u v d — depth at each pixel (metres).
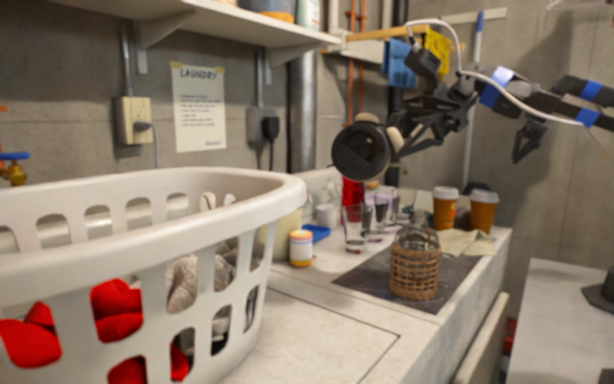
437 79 0.642
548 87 1.796
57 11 0.835
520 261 1.996
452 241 1.001
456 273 0.821
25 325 0.372
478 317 0.908
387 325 0.621
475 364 0.795
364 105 1.985
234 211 0.394
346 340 0.578
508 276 2.044
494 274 1.014
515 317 2.058
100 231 0.728
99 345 0.332
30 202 0.508
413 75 1.794
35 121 0.828
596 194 1.756
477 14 1.910
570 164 1.795
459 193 2.126
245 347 0.526
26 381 0.310
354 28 1.809
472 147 2.044
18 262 0.254
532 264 1.218
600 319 0.895
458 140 2.081
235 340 0.496
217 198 0.671
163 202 0.663
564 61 1.744
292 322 0.628
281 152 1.503
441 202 1.086
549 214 1.880
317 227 1.106
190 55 1.115
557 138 1.808
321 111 1.683
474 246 0.982
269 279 0.794
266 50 1.346
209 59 1.171
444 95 0.656
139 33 0.973
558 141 1.808
